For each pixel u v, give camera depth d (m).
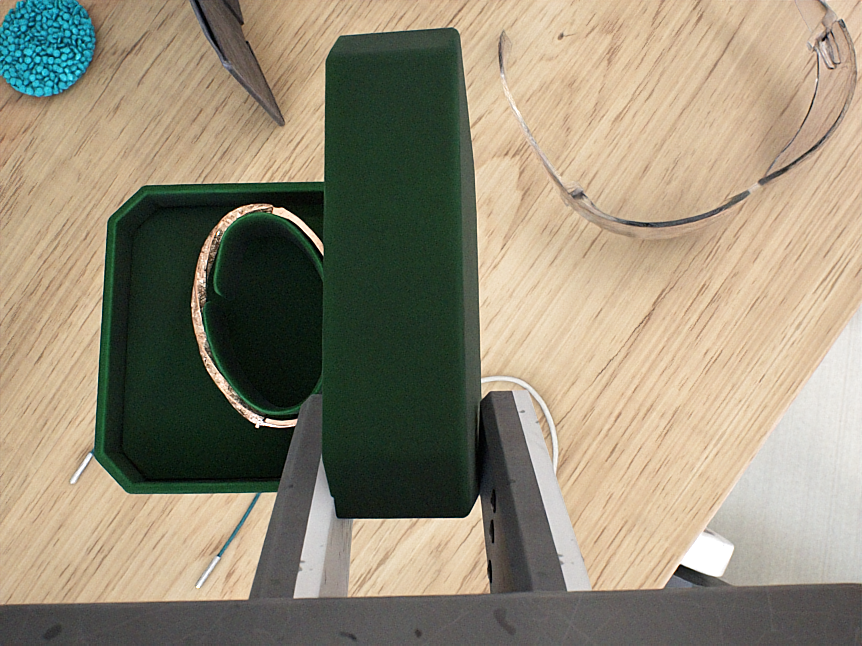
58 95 0.413
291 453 0.118
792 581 1.126
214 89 0.400
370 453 0.100
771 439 1.148
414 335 0.102
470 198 0.142
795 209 0.355
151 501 0.385
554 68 0.377
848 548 1.119
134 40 0.409
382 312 0.103
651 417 0.356
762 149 0.359
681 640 0.069
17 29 0.409
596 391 0.360
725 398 0.352
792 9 0.363
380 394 0.101
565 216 0.369
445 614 0.071
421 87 0.108
